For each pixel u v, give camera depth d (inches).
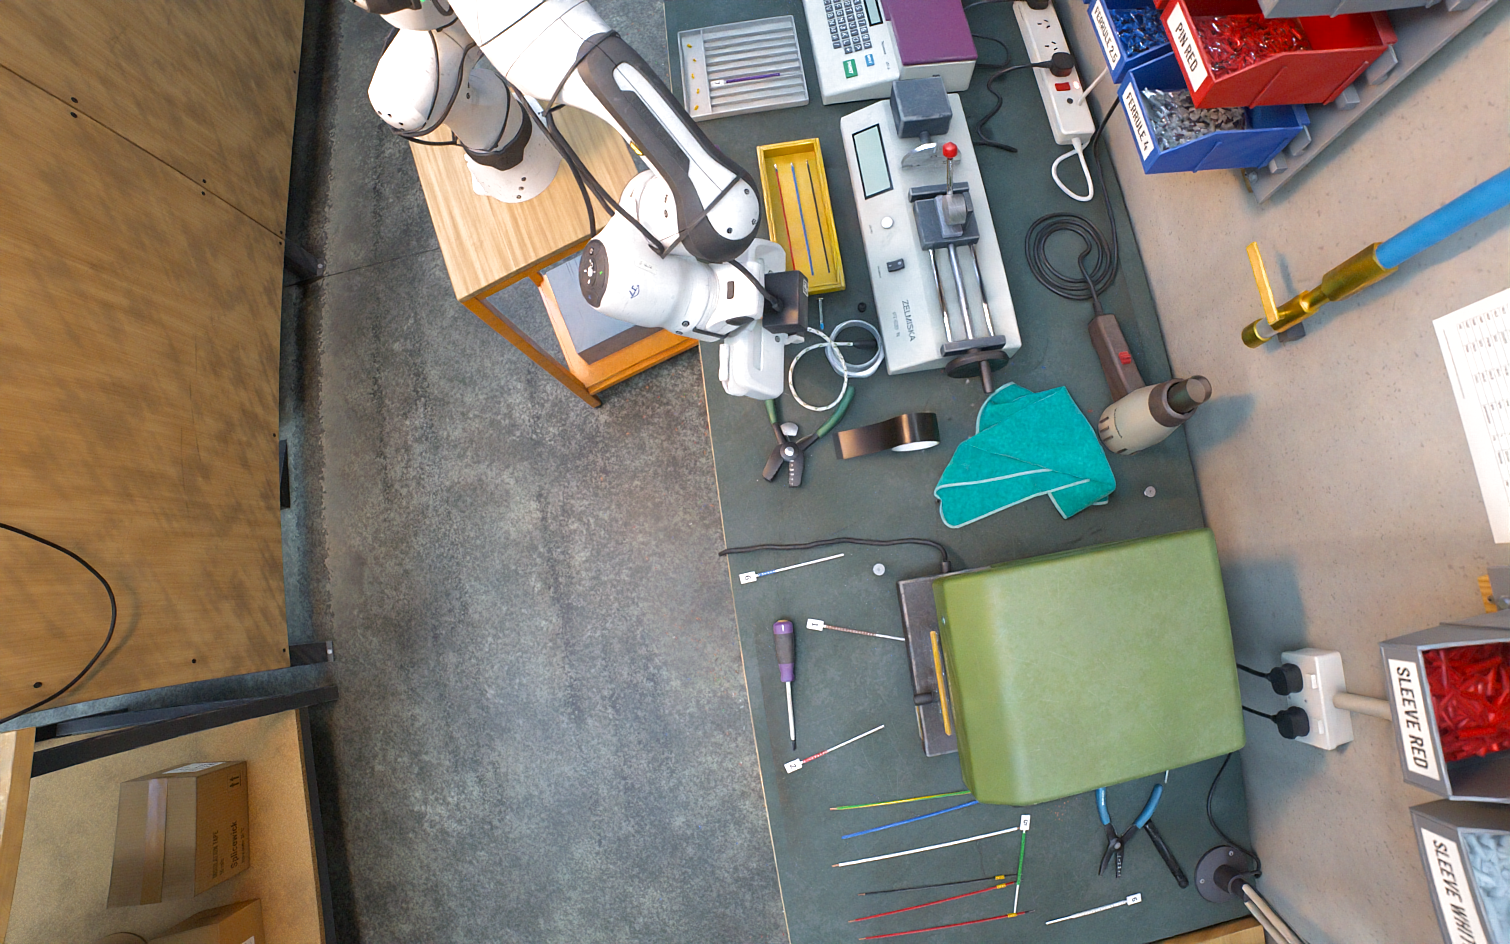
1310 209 28.08
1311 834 32.69
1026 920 37.17
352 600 74.97
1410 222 22.86
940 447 41.91
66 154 49.10
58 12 50.53
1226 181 33.88
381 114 33.62
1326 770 31.32
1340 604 29.73
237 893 61.99
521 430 78.30
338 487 77.20
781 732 39.20
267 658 62.85
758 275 31.89
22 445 43.44
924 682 37.38
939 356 40.01
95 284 49.81
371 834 70.39
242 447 64.17
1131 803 38.30
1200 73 22.24
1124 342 40.61
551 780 71.82
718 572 75.69
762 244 35.73
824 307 43.36
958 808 38.31
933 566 40.76
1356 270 23.65
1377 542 26.97
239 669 58.86
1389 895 27.54
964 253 41.03
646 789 71.76
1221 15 23.67
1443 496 23.22
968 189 40.75
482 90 38.17
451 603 75.01
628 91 24.56
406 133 35.24
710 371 42.70
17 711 41.14
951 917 37.27
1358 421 27.36
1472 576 22.28
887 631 40.15
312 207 83.53
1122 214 44.50
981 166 45.02
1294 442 32.10
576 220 47.08
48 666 42.96
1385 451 25.96
